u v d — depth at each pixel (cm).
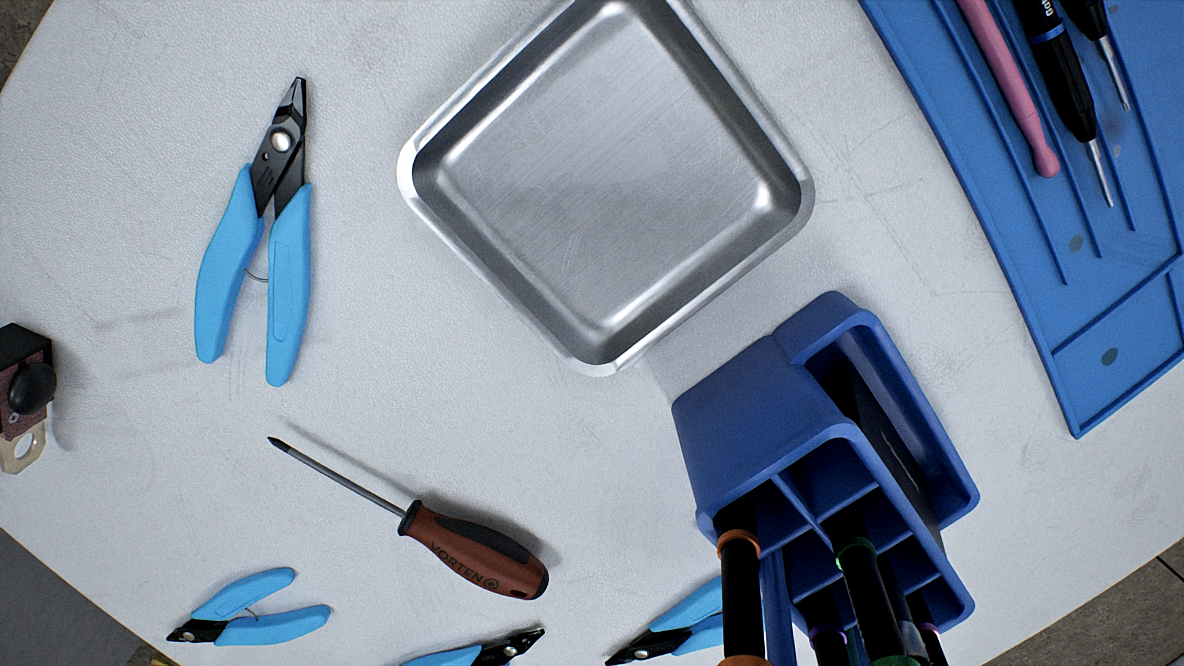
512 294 19.6
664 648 28.6
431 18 17.4
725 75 16.8
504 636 29.1
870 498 19.5
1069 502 26.3
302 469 24.6
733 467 17.2
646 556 26.7
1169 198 19.3
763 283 21.3
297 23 17.3
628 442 24.0
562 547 26.4
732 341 22.2
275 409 23.3
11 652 43.5
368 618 28.6
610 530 26.0
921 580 18.5
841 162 19.4
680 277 20.8
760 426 17.8
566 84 18.2
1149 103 18.1
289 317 20.8
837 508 16.8
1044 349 22.0
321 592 27.8
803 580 18.8
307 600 28.1
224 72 17.8
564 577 27.3
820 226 20.4
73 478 25.0
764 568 17.3
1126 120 18.4
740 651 11.8
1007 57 17.0
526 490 25.0
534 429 23.7
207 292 20.0
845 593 20.2
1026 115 17.8
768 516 18.5
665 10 16.4
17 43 68.7
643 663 30.1
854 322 18.6
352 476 24.7
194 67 17.7
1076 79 16.7
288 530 26.1
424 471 24.6
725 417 19.5
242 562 27.0
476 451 24.2
